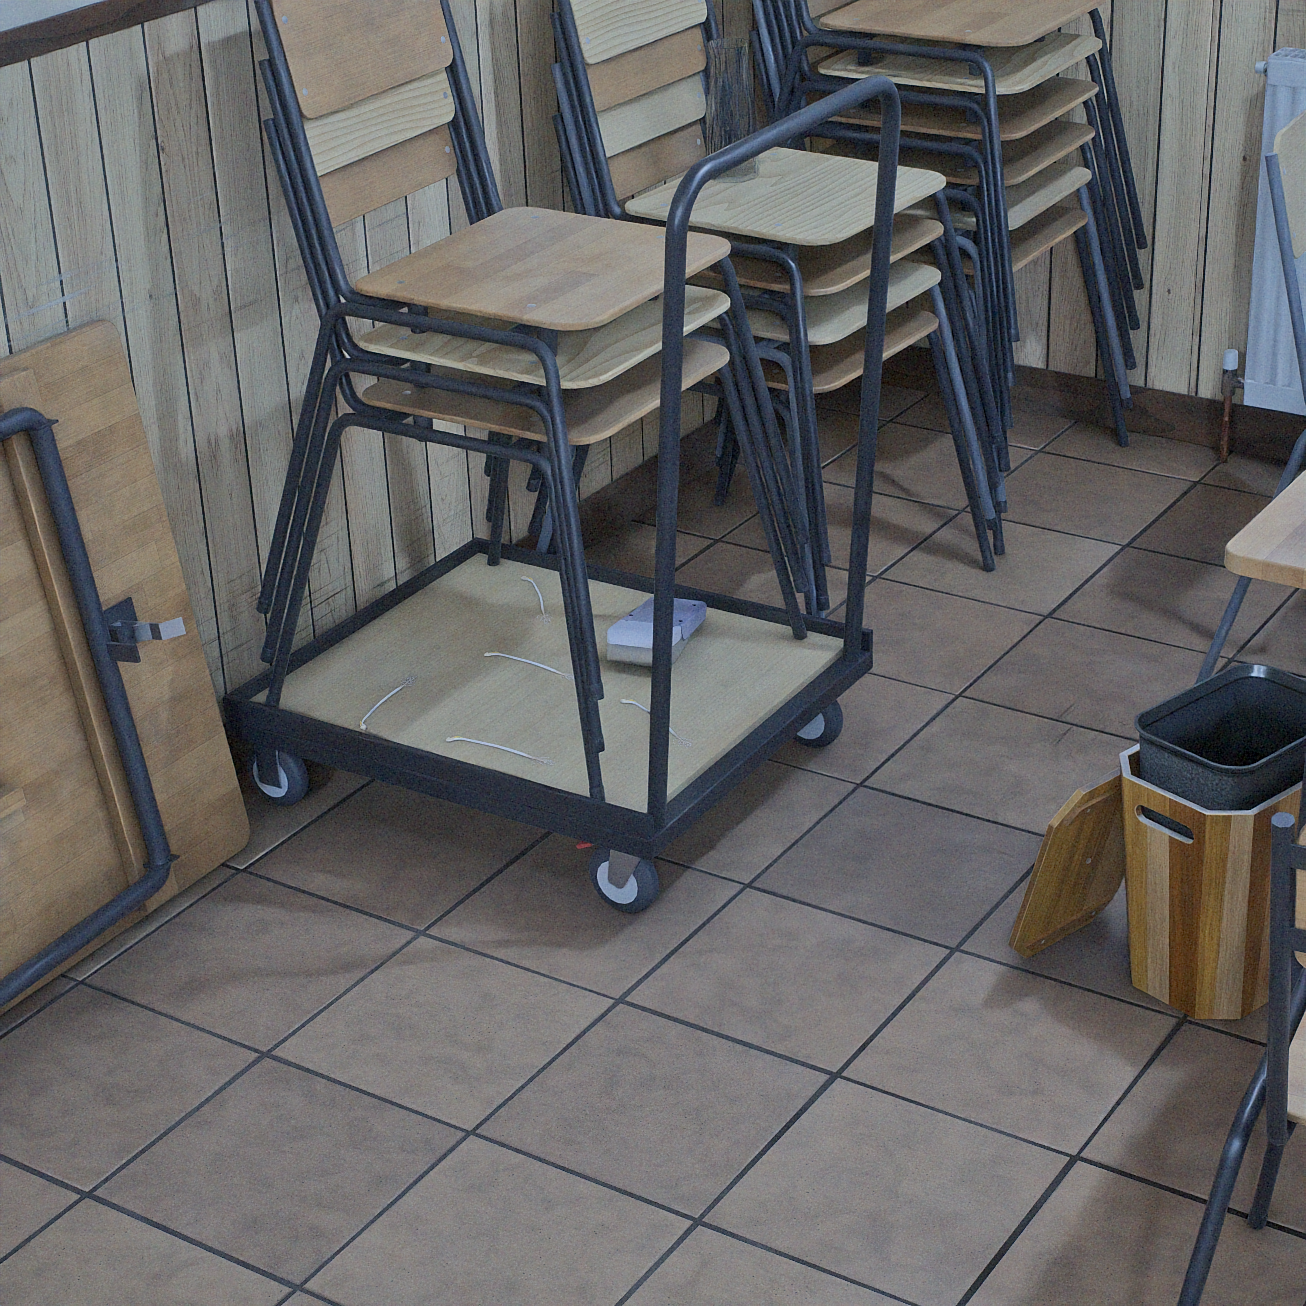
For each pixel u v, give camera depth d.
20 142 3.099
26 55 3.069
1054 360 4.788
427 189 3.789
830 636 3.684
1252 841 2.958
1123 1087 2.987
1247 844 2.960
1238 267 4.514
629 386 3.328
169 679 3.387
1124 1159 2.869
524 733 3.457
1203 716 3.124
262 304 3.536
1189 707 3.100
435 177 3.494
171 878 3.382
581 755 3.398
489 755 3.407
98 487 3.264
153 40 3.249
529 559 3.932
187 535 3.512
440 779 3.375
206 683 3.443
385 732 3.473
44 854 3.228
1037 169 4.182
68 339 3.208
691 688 3.557
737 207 3.790
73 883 3.271
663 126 3.993
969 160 4.187
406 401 3.307
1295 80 4.218
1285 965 2.048
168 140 3.312
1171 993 3.116
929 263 4.236
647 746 3.414
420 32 3.406
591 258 3.322
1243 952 3.043
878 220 3.321
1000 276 4.108
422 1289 2.716
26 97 3.092
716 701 3.520
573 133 3.822
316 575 3.770
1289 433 4.582
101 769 3.283
